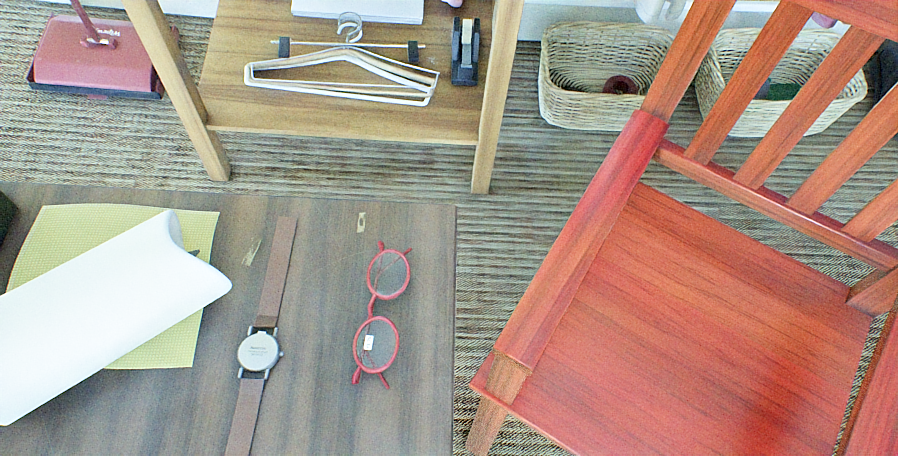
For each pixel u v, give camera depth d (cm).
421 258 62.1
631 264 108.5
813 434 97.4
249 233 62.2
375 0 158.8
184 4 178.4
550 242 155.8
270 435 53.8
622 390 98.4
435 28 158.5
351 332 58.2
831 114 168.9
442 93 149.3
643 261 108.9
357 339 56.4
